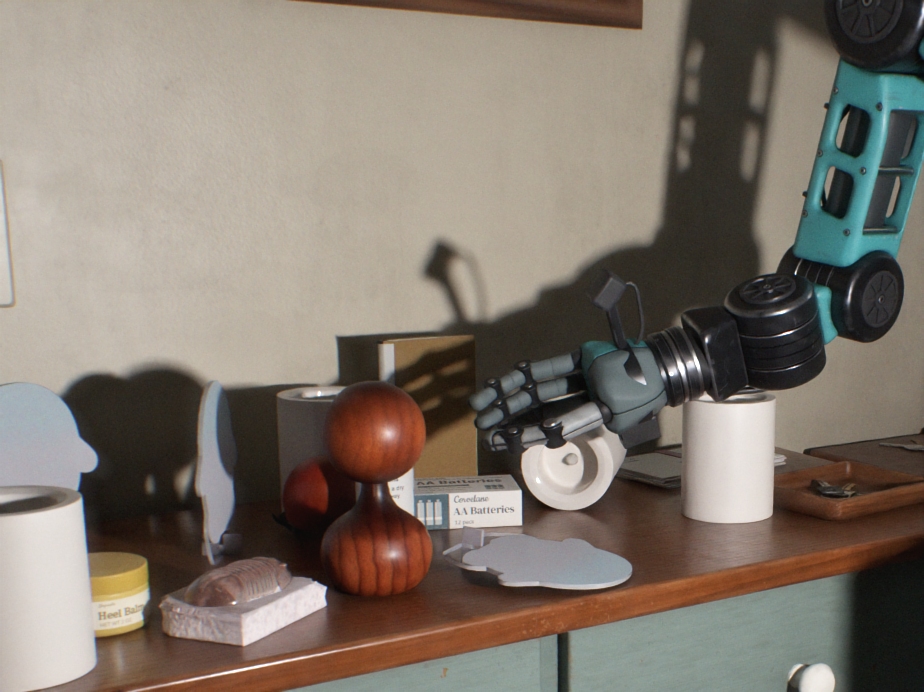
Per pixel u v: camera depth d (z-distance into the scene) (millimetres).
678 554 1126
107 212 1171
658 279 1513
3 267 1127
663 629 1084
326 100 1262
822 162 1147
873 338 1181
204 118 1202
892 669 1248
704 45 1491
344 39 1261
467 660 984
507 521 1196
